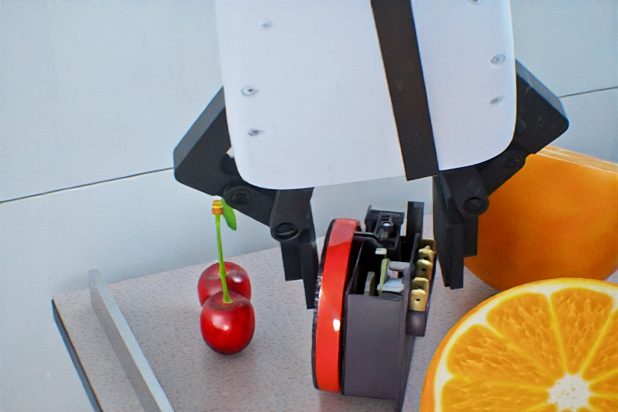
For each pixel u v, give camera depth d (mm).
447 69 397
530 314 403
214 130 429
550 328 398
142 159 595
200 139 431
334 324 462
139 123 586
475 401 384
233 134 416
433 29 384
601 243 513
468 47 392
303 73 392
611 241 515
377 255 499
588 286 407
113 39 562
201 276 548
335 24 378
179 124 594
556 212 505
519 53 651
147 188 602
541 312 403
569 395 380
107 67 567
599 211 507
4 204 577
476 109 413
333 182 434
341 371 510
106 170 590
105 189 594
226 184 450
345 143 417
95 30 557
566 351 391
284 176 428
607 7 661
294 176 429
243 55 388
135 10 560
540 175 504
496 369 391
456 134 420
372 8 362
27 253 592
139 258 617
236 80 396
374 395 473
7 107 556
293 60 388
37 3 541
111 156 588
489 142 426
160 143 595
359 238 488
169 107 588
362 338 462
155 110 586
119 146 587
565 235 508
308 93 398
